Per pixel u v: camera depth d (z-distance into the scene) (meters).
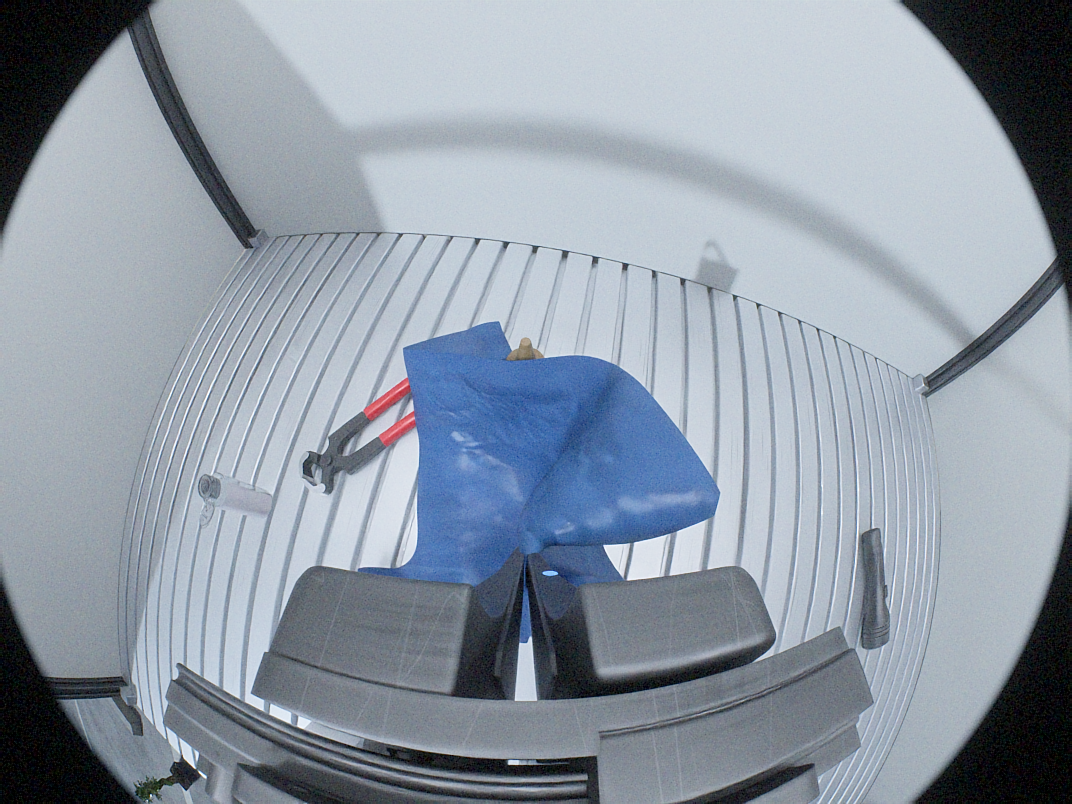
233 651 0.235
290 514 0.307
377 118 0.280
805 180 0.225
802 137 0.185
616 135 0.269
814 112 0.153
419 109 0.270
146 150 0.167
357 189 0.387
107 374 0.239
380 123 0.287
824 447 0.333
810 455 0.329
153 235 0.263
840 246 0.270
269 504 0.302
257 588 0.272
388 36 0.179
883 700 0.167
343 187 0.384
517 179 0.349
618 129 0.262
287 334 0.396
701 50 0.153
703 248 0.369
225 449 0.333
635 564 0.294
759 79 0.154
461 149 0.319
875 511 0.294
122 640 0.184
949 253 0.158
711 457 0.333
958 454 0.254
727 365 0.375
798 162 0.212
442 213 0.418
